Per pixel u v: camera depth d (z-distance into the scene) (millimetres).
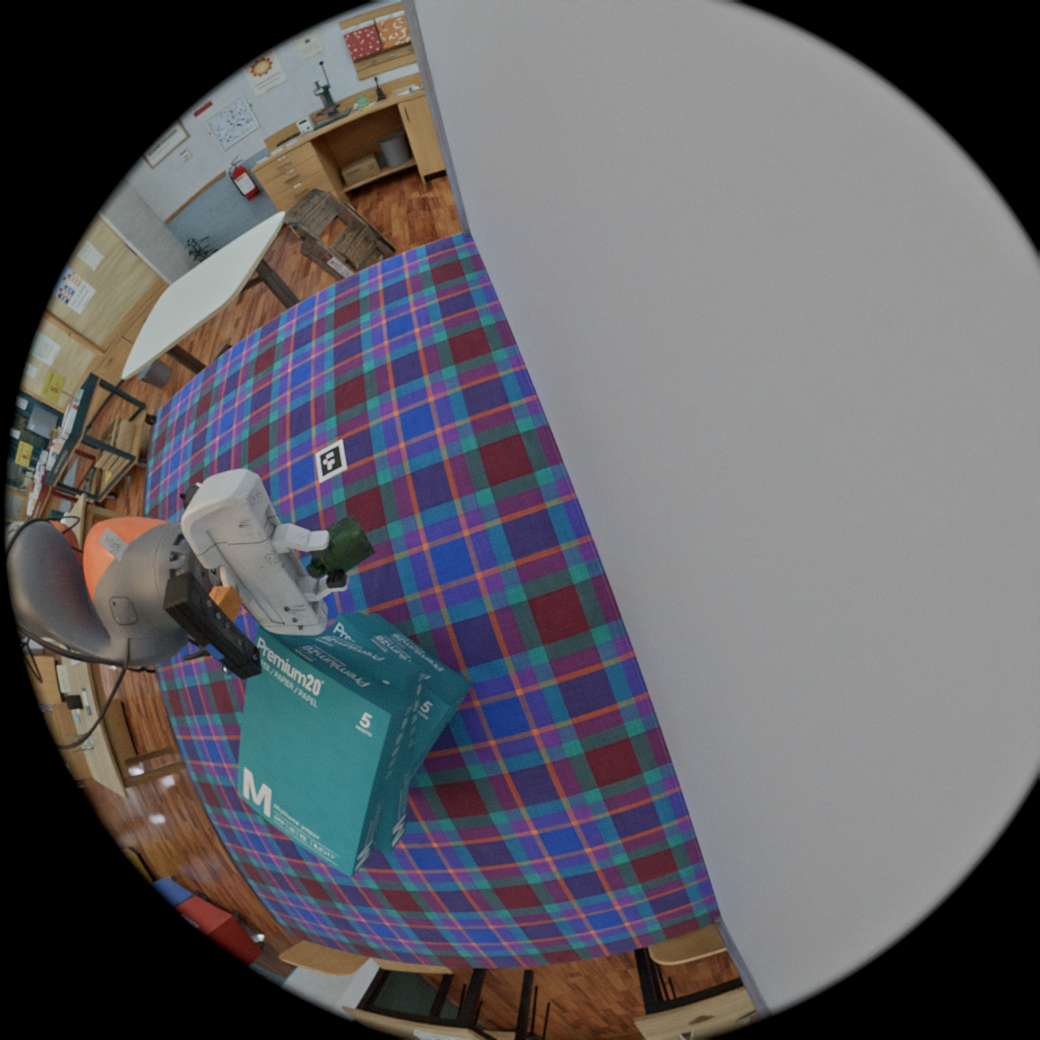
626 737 502
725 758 204
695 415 125
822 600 82
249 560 223
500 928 396
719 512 133
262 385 681
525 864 445
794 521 87
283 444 638
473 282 710
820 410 64
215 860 890
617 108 64
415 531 586
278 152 1122
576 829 463
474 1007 391
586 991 746
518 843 458
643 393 166
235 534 203
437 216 1876
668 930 379
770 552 104
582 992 743
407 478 607
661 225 87
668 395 140
